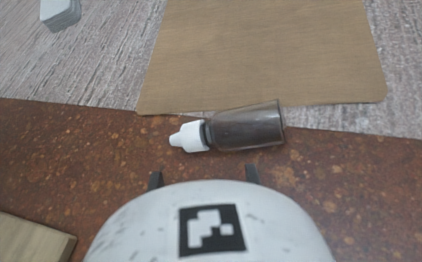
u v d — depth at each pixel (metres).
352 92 0.157
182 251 0.056
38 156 0.200
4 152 0.212
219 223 0.062
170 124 0.183
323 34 0.187
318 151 0.147
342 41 0.179
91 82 0.228
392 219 0.121
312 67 0.175
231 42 0.207
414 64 0.158
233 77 0.188
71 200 0.171
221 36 0.214
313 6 0.205
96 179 0.175
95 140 0.193
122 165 0.176
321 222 0.128
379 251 0.116
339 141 0.146
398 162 0.133
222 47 0.207
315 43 0.185
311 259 0.060
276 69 0.182
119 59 0.235
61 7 0.277
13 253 0.150
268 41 0.198
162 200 0.073
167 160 0.169
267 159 0.152
